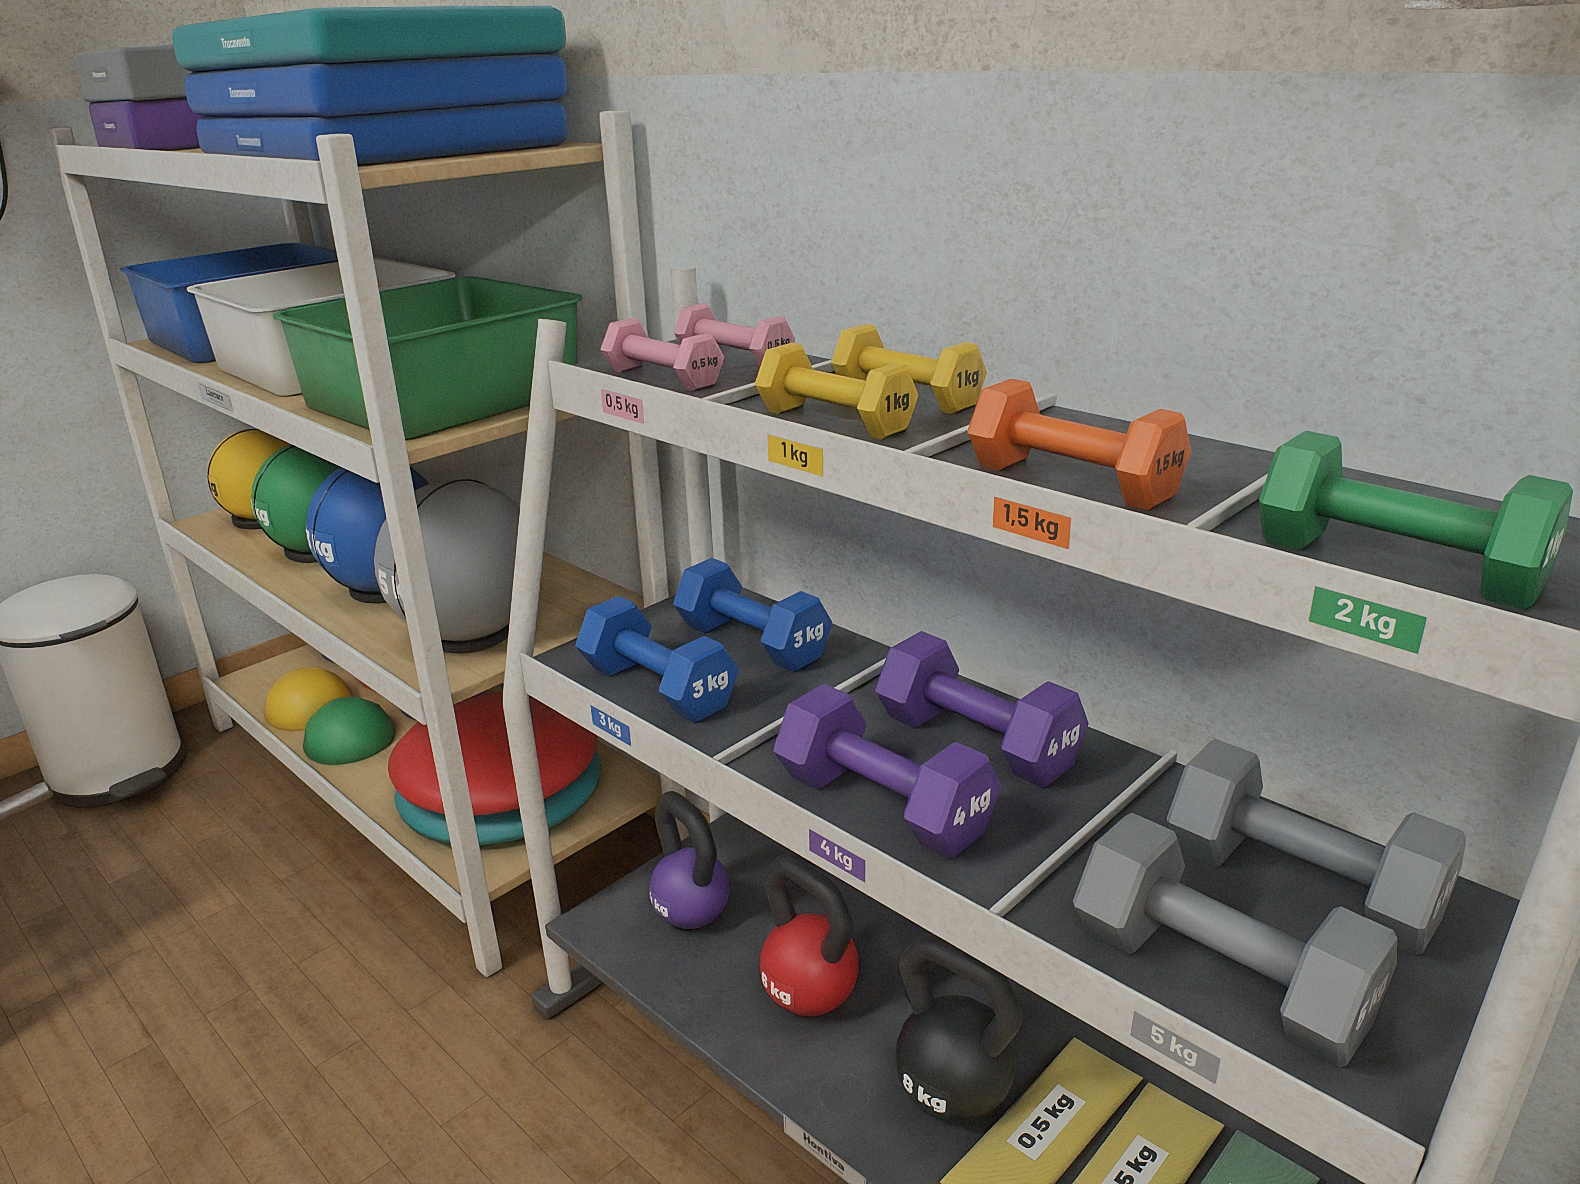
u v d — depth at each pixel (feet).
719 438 3.666
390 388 4.247
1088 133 3.389
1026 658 4.246
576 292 5.448
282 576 6.141
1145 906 2.915
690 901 4.827
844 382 3.435
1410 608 2.307
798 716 3.598
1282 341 3.193
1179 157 3.222
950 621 4.455
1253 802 3.207
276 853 6.375
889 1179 3.837
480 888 5.272
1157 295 3.410
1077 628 4.035
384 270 6.123
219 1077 4.948
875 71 3.844
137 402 6.600
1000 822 3.499
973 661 4.440
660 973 4.745
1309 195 3.011
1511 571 2.213
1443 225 2.810
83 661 6.477
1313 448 2.482
